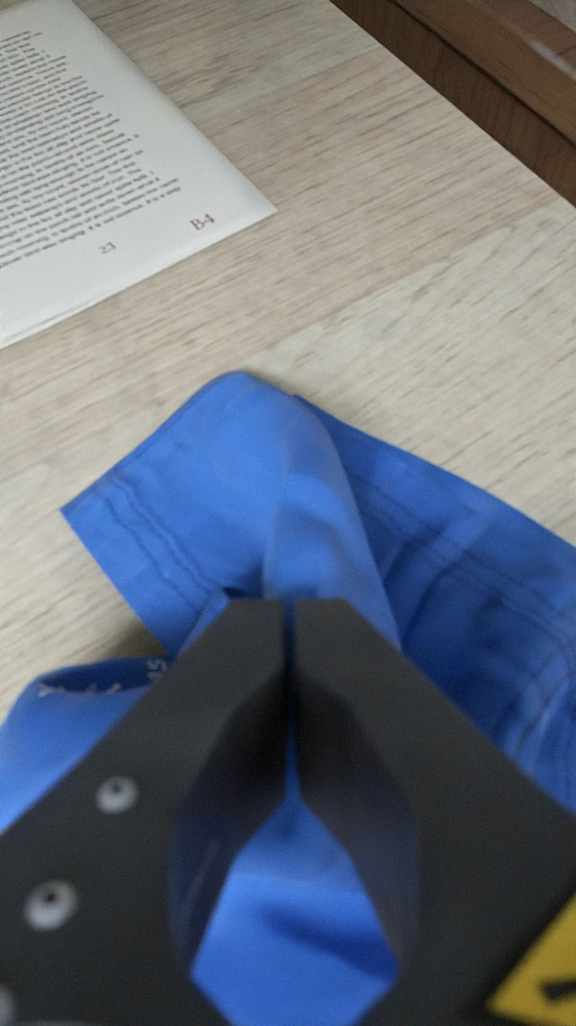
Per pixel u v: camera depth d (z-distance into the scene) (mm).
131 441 202
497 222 236
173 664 99
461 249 231
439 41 333
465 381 207
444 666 157
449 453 196
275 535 135
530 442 197
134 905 62
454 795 74
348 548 139
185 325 221
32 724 126
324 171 250
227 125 264
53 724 123
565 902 62
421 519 184
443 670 157
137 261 232
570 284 222
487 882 64
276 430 171
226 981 132
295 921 143
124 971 57
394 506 186
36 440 203
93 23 296
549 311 218
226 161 254
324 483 148
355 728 89
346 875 116
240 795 96
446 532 181
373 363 211
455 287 223
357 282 226
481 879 64
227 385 195
